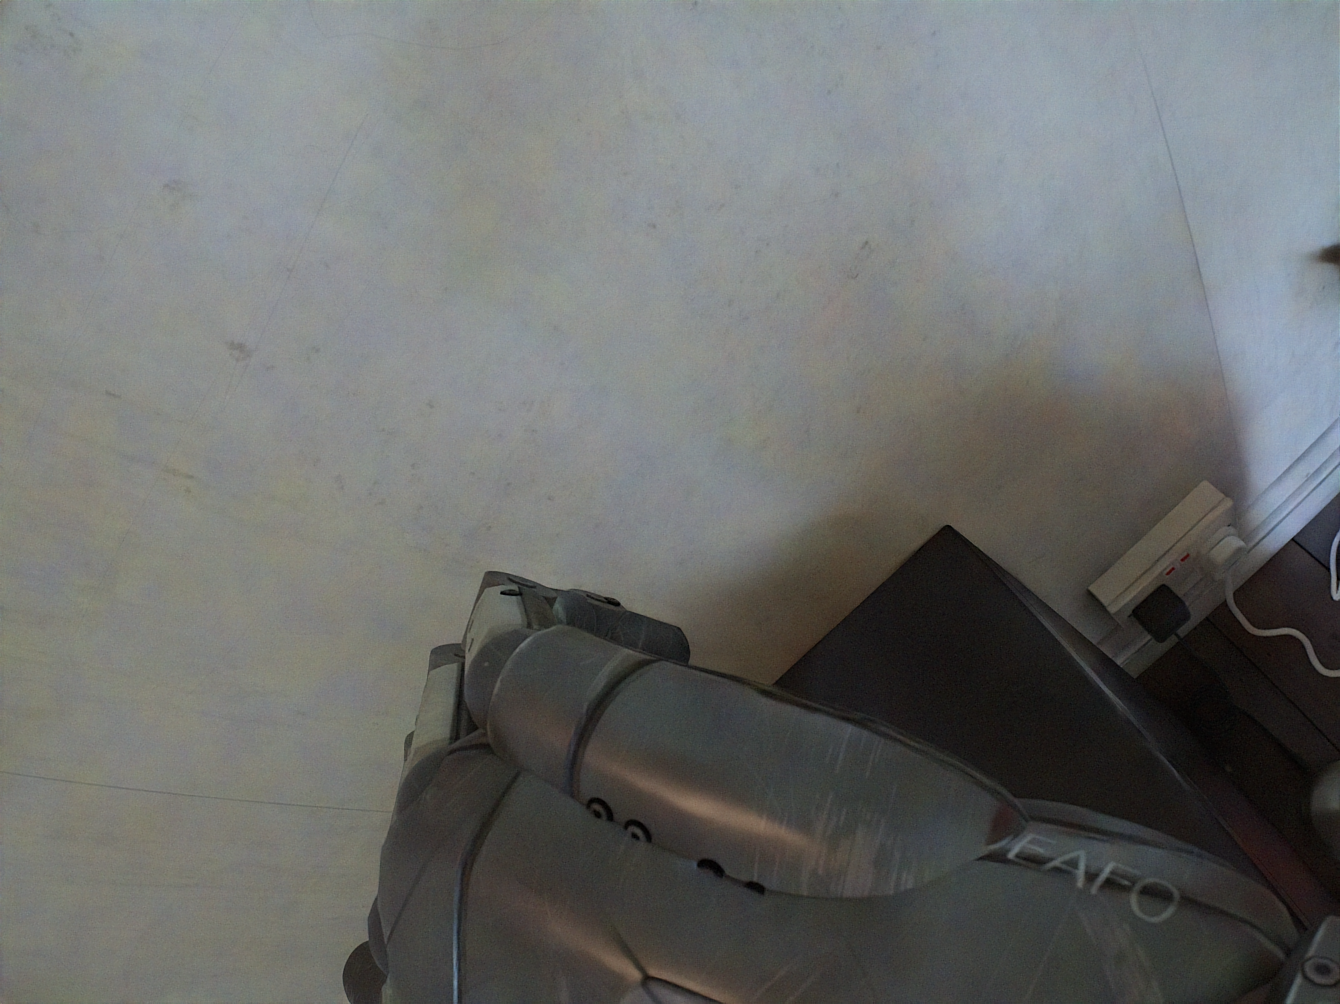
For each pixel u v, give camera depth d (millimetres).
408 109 214
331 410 267
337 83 202
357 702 375
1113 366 461
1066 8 278
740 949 71
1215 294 458
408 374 270
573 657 92
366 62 202
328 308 243
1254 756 806
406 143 220
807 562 460
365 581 326
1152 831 72
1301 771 769
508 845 85
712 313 308
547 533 352
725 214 281
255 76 192
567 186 249
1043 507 544
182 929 451
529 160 239
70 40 167
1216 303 466
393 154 221
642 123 246
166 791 360
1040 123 311
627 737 83
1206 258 428
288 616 320
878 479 433
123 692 309
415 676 380
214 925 462
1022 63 287
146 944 446
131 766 339
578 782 85
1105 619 777
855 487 429
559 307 278
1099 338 434
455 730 111
